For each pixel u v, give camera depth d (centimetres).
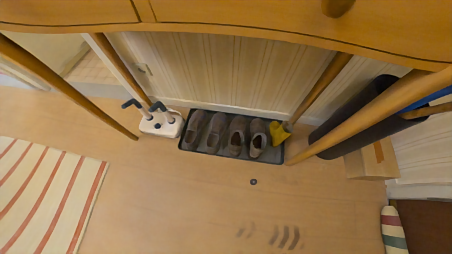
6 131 88.7
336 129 40.5
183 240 64.0
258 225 66.7
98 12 17.5
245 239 64.1
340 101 67.0
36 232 62.3
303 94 68.0
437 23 12.5
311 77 57.9
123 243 62.4
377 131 45.3
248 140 84.9
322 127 71.7
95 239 62.5
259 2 14.6
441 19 12.2
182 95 85.5
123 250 61.0
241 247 62.6
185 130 87.5
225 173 77.6
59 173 75.9
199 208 70.3
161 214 68.9
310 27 16.0
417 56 15.5
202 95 82.5
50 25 19.9
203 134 86.5
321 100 69.2
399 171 62.2
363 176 64.3
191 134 83.7
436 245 48.5
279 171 77.7
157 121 82.9
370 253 58.6
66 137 86.6
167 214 68.9
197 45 53.5
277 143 76.8
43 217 65.3
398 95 22.3
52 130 88.9
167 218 68.1
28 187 71.8
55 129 89.2
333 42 17.1
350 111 52.3
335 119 61.5
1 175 74.7
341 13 11.7
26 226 63.4
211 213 69.3
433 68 16.5
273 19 16.1
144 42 54.8
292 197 71.9
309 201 70.8
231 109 88.8
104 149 83.2
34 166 77.3
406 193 60.0
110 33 52.0
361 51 17.2
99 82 106.6
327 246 61.2
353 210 67.7
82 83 106.6
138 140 85.7
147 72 70.1
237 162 80.0
